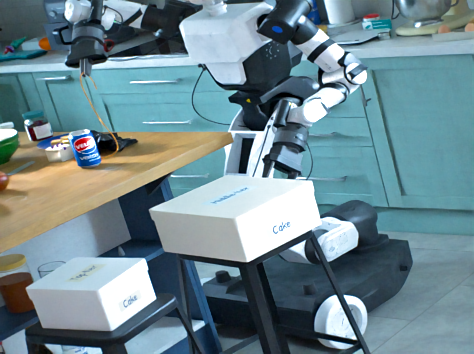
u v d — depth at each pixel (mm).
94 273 2876
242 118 3897
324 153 4742
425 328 3872
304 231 3238
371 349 3791
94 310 2798
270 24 3566
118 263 2916
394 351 3748
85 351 3614
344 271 4067
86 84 5288
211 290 4048
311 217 3254
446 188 4513
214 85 4890
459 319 3893
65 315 2847
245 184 3318
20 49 5913
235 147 3877
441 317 3932
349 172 4728
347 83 3654
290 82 3881
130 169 3309
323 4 5145
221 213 3101
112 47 5309
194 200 3255
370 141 4595
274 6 3752
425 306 4040
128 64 5068
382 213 4786
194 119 5046
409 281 4275
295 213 3208
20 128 5672
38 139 3841
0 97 5649
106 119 5319
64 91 5395
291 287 3958
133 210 3815
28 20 6161
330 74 3687
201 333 3898
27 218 3018
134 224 3842
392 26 4744
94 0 3596
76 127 5460
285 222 3183
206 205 3191
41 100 5492
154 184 3614
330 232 4034
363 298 3957
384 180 4643
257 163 3764
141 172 3258
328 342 3757
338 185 4788
